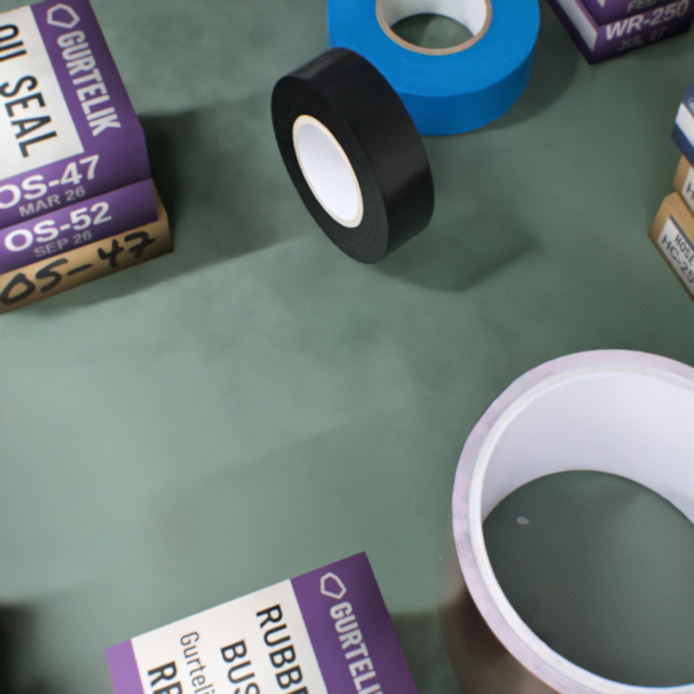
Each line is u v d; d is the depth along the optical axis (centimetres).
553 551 33.8
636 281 38.7
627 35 43.3
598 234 39.7
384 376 36.7
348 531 34.1
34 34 36.2
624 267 39.0
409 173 34.8
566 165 41.2
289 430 35.7
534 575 33.4
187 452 35.3
